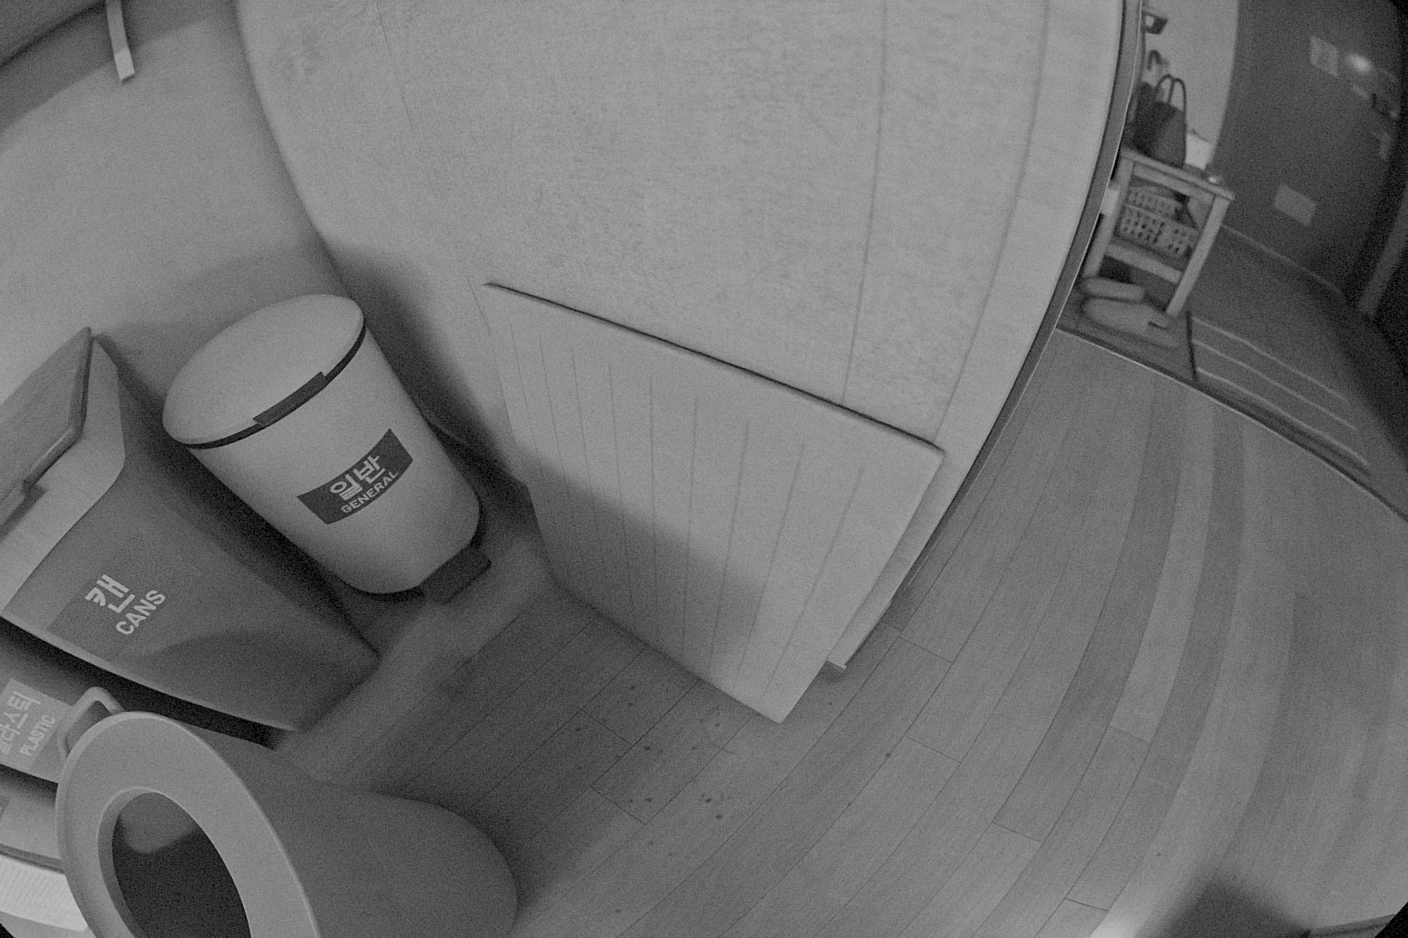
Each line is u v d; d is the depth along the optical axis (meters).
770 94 0.156
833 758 0.504
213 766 0.201
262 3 0.236
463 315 0.451
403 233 0.405
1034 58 0.097
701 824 0.462
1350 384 0.862
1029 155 0.122
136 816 0.201
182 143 0.342
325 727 0.534
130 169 0.307
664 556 0.444
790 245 0.206
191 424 0.368
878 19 0.112
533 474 0.508
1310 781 0.307
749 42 0.141
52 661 0.232
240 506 0.648
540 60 0.191
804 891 0.398
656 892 0.407
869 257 0.188
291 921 0.139
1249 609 0.533
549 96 0.208
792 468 0.292
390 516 0.558
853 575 0.314
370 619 0.647
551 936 0.364
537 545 0.723
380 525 0.553
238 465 0.410
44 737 0.197
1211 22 0.821
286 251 0.537
